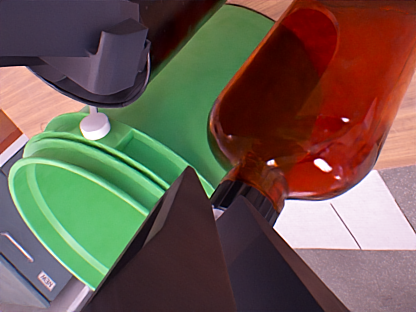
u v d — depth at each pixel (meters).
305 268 0.094
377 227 1.961
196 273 0.065
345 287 2.310
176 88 0.379
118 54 0.125
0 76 0.746
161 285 0.056
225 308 0.061
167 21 0.231
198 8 0.253
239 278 0.098
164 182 0.319
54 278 1.891
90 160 0.329
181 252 0.068
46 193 0.420
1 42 0.116
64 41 0.123
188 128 0.357
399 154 0.476
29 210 0.413
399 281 2.102
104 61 0.125
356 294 2.301
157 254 0.063
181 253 0.067
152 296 0.053
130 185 0.320
